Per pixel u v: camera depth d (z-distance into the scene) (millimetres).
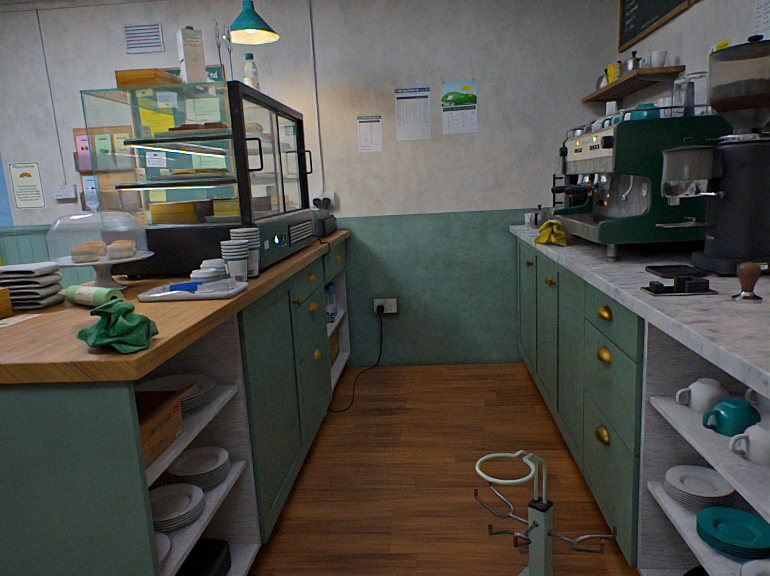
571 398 2222
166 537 1283
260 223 1890
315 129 3458
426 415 2911
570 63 3272
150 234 1877
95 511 1069
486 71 3316
